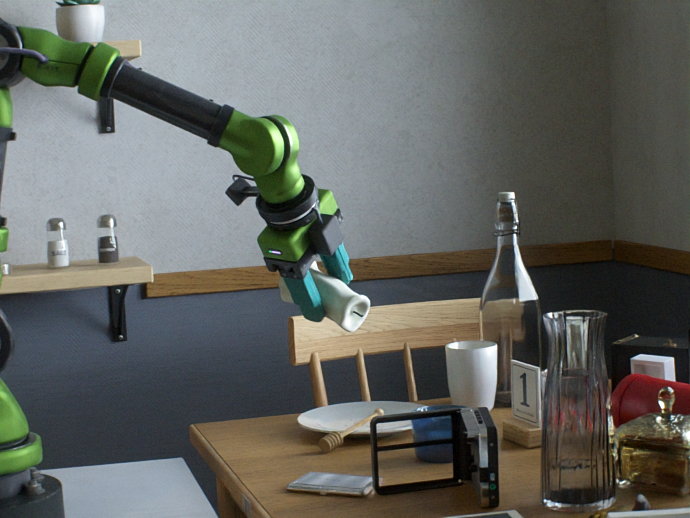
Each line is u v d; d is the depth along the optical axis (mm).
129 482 1700
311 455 1733
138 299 2465
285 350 2550
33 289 2214
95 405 2458
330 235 1529
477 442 1481
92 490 1667
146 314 2471
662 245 2534
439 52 2585
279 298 2538
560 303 2698
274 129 1460
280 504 1516
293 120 2517
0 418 1460
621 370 1969
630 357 1958
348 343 2230
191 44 2453
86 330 2443
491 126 2627
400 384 2618
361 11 2536
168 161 2459
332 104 2535
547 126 2660
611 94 2687
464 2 2591
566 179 2680
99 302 2445
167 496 1630
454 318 2287
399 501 1507
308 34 2512
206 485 2528
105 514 1560
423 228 2605
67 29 2261
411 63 2572
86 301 2438
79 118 2408
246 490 1584
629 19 2586
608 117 2695
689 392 1637
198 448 1879
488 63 2615
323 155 2539
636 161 2609
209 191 2485
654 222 2558
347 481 1568
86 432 2457
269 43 2493
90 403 2455
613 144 2696
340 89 2537
